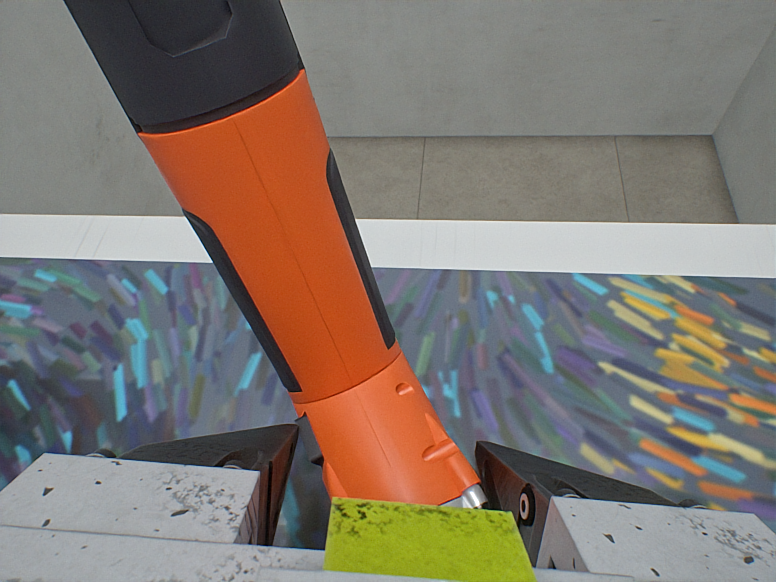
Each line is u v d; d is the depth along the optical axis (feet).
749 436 0.594
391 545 0.230
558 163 3.889
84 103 2.935
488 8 3.239
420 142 4.164
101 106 3.073
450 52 3.529
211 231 0.409
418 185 3.926
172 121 0.343
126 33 0.310
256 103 0.353
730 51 3.305
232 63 0.330
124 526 0.273
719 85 3.519
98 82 3.040
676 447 0.596
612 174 3.777
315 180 0.405
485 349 0.685
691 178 3.680
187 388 0.702
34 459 0.673
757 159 3.262
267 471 0.377
